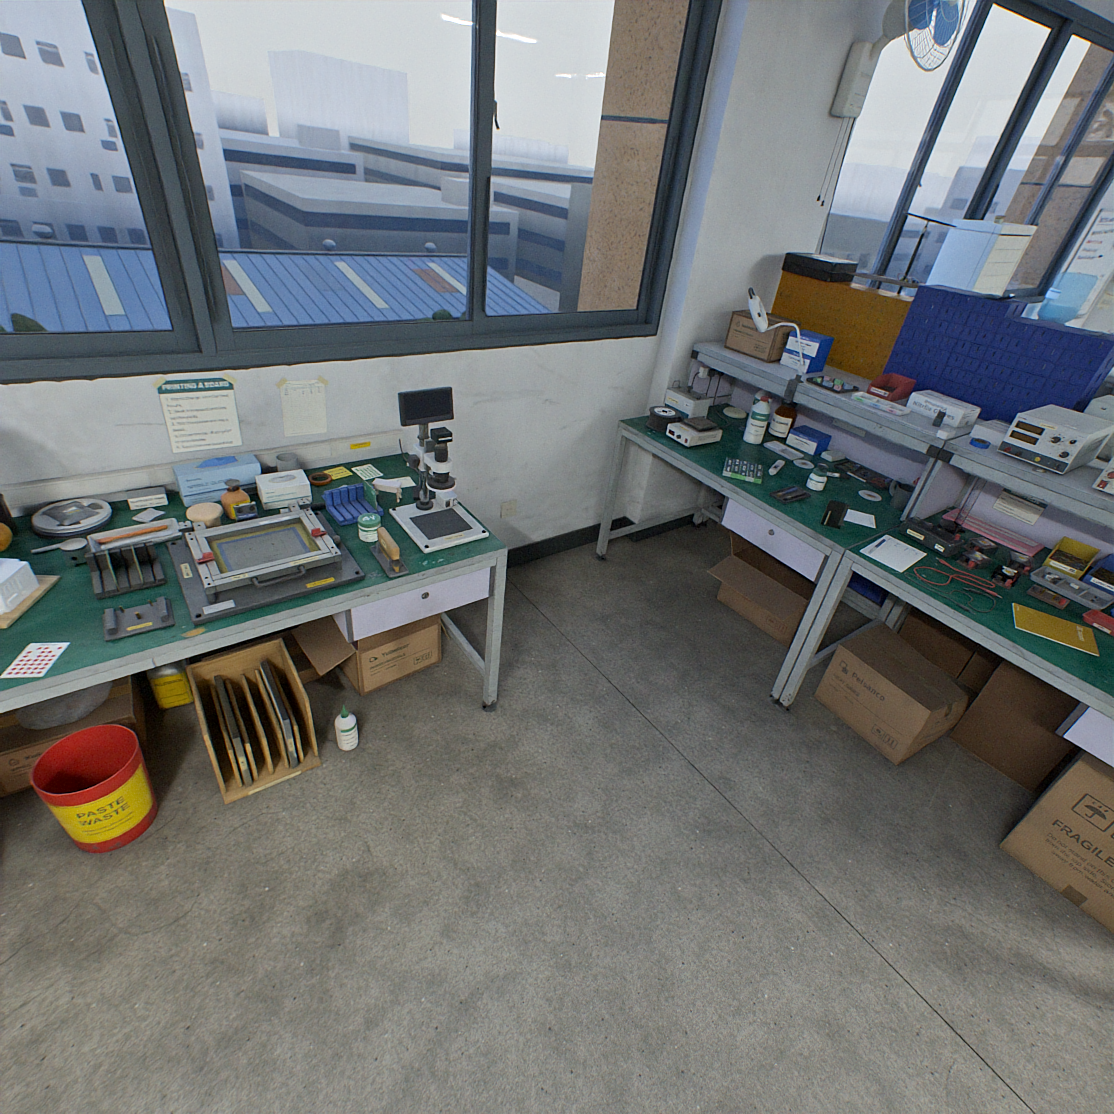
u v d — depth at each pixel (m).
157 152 1.608
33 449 1.767
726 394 3.280
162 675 2.120
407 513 2.042
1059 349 2.194
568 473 3.099
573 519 3.301
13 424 1.714
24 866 1.729
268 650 2.138
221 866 1.772
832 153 2.822
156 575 1.628
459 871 1.833
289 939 1.635
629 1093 1.450
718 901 1.844
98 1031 1.453
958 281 3.999
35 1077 1.387
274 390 2.062
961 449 2.124
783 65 2.480
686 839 2.003
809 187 2.916
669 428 2.781
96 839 1.730
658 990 1.629
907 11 2.339
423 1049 1.473
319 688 2.365
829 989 1.682
